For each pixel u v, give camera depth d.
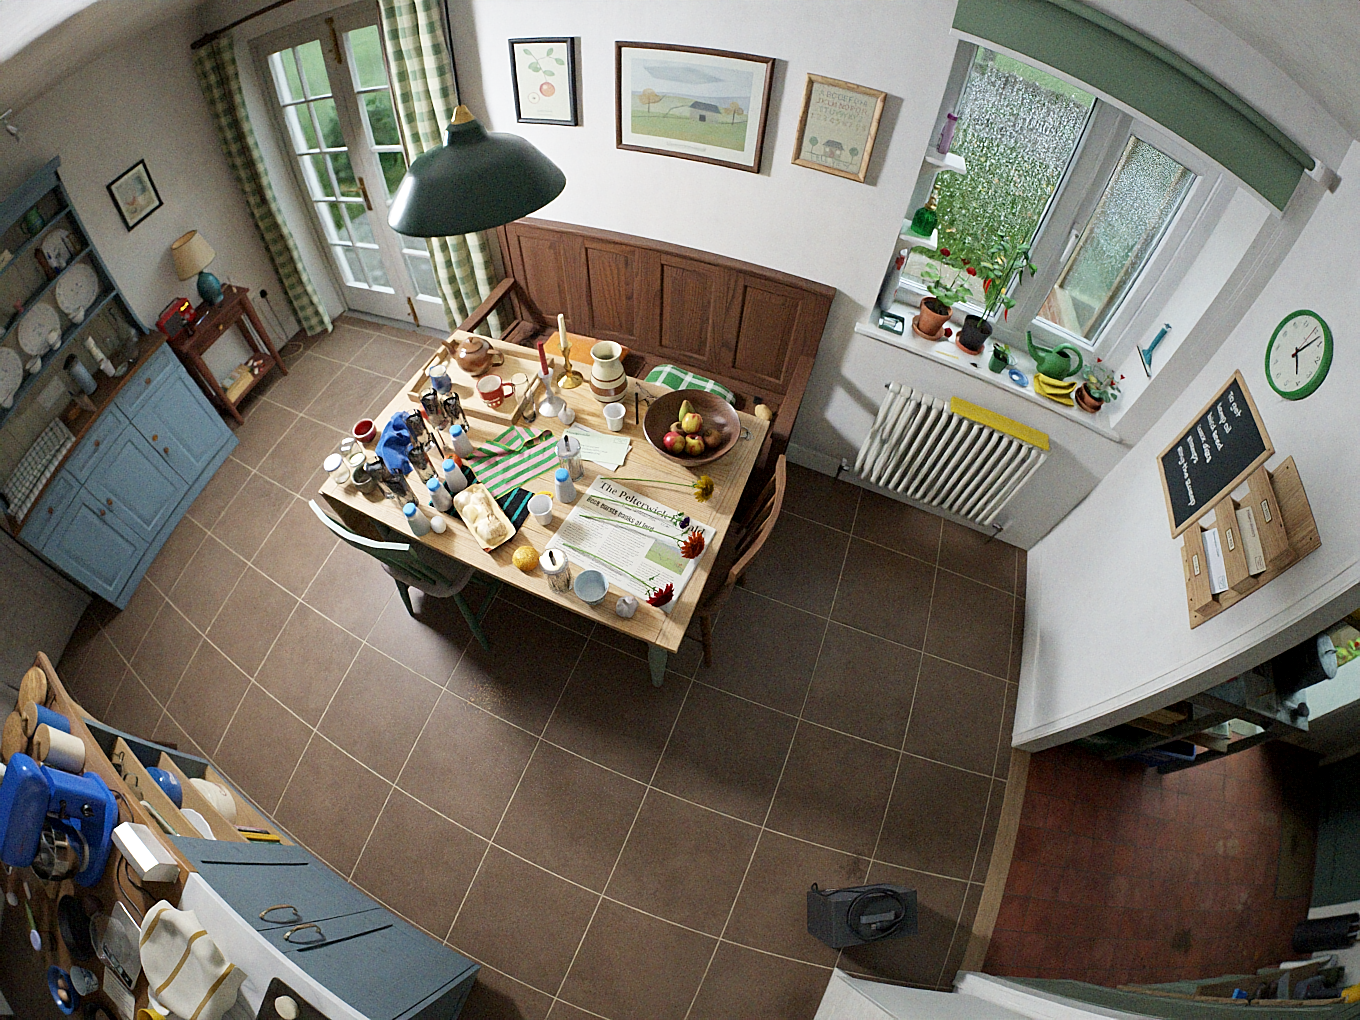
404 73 1.379
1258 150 0.684
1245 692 1.139
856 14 1.009
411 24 1.205
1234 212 0.977
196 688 1.782
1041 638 2.052
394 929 1.273
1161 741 1.541
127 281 1.676
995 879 1.624
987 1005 1.116
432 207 0.797
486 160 0.795
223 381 2.561
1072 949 1.417
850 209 1.531
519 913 1.531
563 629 2.128
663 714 1.972
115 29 0.585
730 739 1.934
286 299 2.834
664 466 1.654
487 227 0.829
